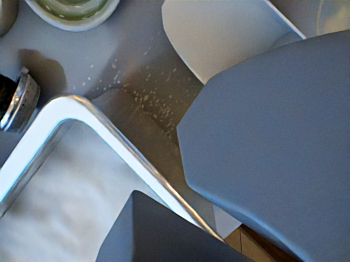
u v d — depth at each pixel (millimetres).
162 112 288
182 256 58
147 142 242
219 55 250
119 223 64
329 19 237
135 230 53
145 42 264
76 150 246
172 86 277
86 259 282
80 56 277
